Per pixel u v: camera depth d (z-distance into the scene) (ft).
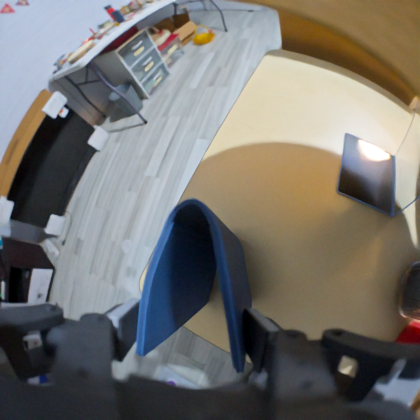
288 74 0.838
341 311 0.523
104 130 4.845
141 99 4.737
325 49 0.779
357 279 0.534
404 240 0.490
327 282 0.570
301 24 0.667
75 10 1.715
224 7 5.587
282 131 0.762
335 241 0.598
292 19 0.659
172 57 5.061
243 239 0.698
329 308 0.541
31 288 3.276
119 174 4.147
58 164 3.683
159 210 3.588
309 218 0.647
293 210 0.672
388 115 0.613
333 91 0.739
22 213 3.130
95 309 3.460
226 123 0.850
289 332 0.180
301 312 0.570
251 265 0.666
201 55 4.669
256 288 0.639
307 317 0.558
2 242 2.913
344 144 0.658
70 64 2.196
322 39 0.703
